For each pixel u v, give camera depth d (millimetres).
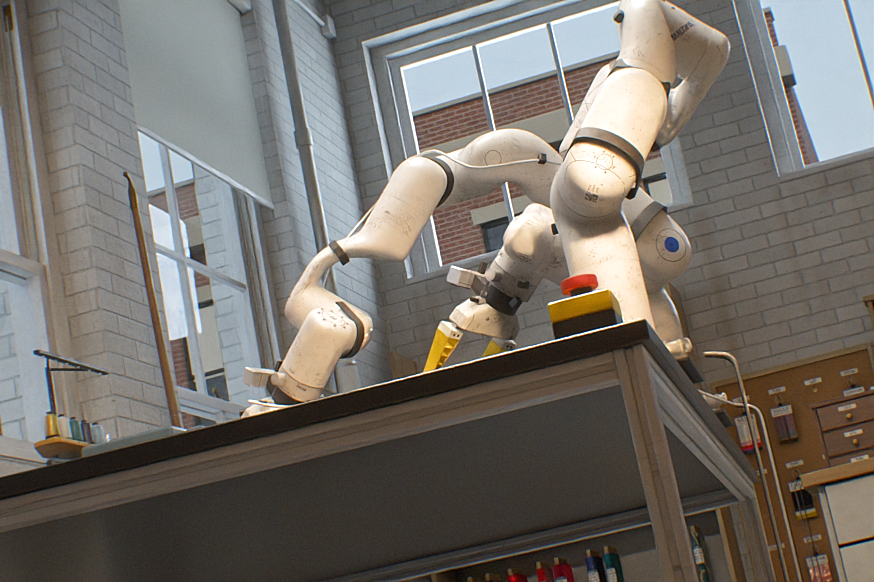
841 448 5739
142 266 5560
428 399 1777
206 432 1817
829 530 5171
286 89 7671
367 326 2720
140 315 5575
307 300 2710
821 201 7709
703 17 8043
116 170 5688
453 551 3293
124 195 5698
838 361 7524
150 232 5825
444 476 2344
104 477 1844
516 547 3266
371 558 3138
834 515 5158
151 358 5570
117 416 5224
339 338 2637
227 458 1823
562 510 3007
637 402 1732
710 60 2453
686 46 2450
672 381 1989
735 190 7834
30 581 2555
